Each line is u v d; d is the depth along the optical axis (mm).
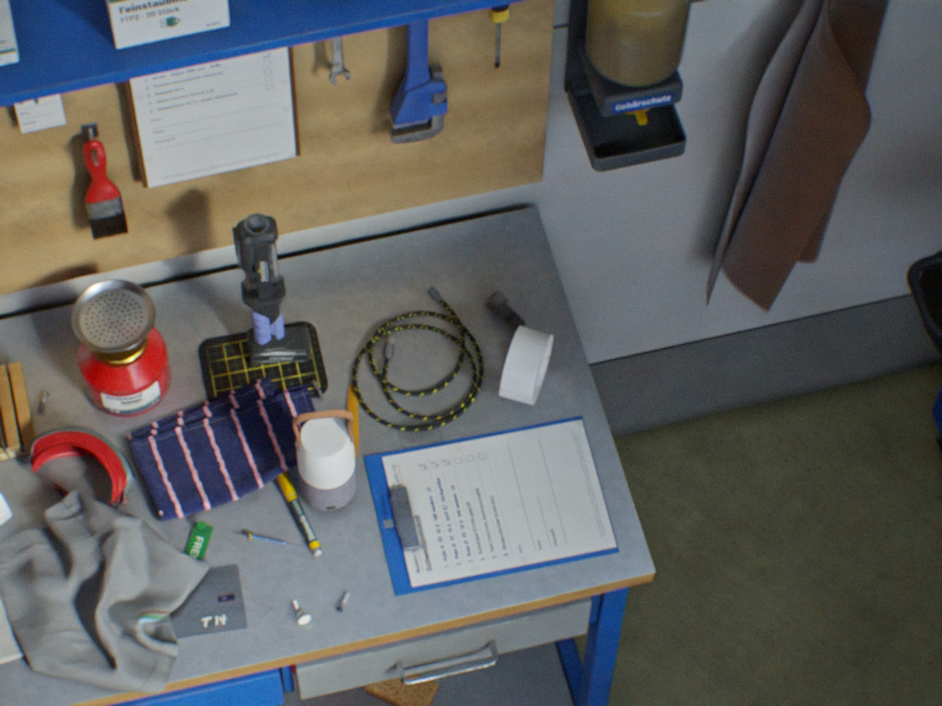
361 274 3593
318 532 3376
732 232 3905
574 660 4016
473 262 3607
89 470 3418
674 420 4466
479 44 3226
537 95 3366
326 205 3470
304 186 3413
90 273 3460
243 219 3233
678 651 4243
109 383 3394
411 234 3630
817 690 4208
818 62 3394
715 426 4474
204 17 2796
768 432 4470
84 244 3392
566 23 3306
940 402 4329
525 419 3473
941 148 3859
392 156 3405
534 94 3362
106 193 3229
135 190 3311
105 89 3096
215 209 3404
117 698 3260
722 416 4485
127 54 2800
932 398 4513
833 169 3552
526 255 3615
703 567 4327
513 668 4003
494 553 3359
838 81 3393
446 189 3515
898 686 4214
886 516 4385
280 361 3495
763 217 3735
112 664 3240
